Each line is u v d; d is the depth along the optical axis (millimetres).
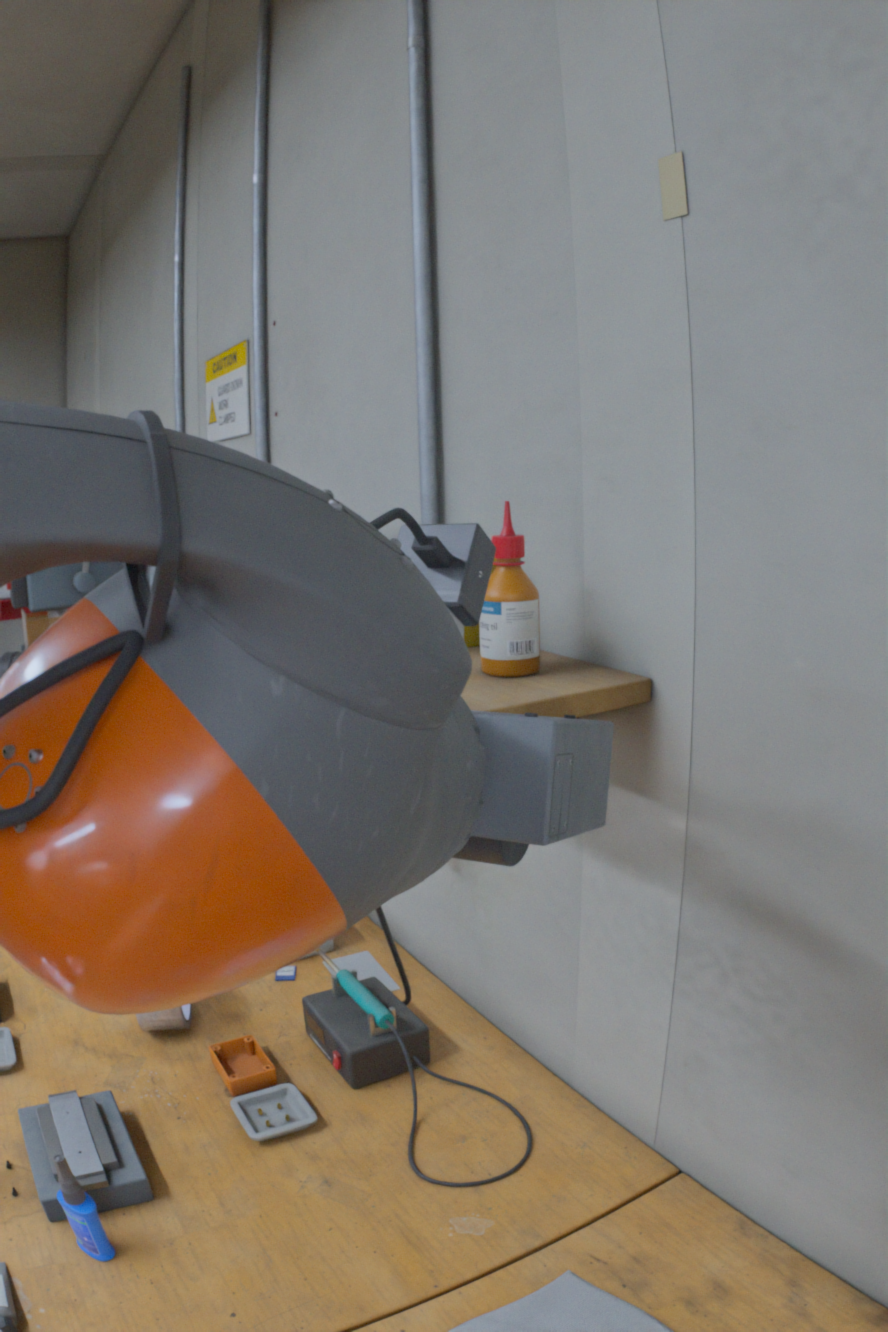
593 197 609
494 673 655
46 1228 571
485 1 668
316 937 249
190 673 220
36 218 2888
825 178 433
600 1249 576
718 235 516
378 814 243
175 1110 755
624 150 570
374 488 988
